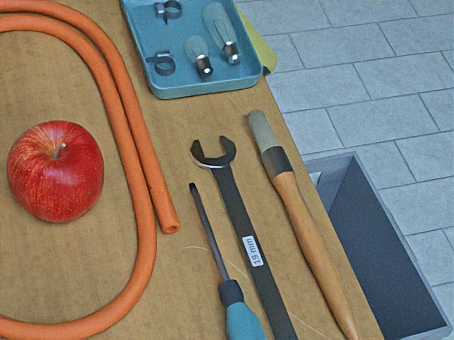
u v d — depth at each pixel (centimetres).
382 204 122.9
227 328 65.1
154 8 86.5
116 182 73.8
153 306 67.1
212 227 72.4
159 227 71.6
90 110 78.2
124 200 72.7
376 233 125.6
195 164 76.2
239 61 84.4
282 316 67.5
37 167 65.4
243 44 84.8
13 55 80.8
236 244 71.7
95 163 67.3
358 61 172.3
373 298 130.3
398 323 124.4
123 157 74.0
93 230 70.5
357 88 167.6
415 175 156.3
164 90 78.5
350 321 67.2
